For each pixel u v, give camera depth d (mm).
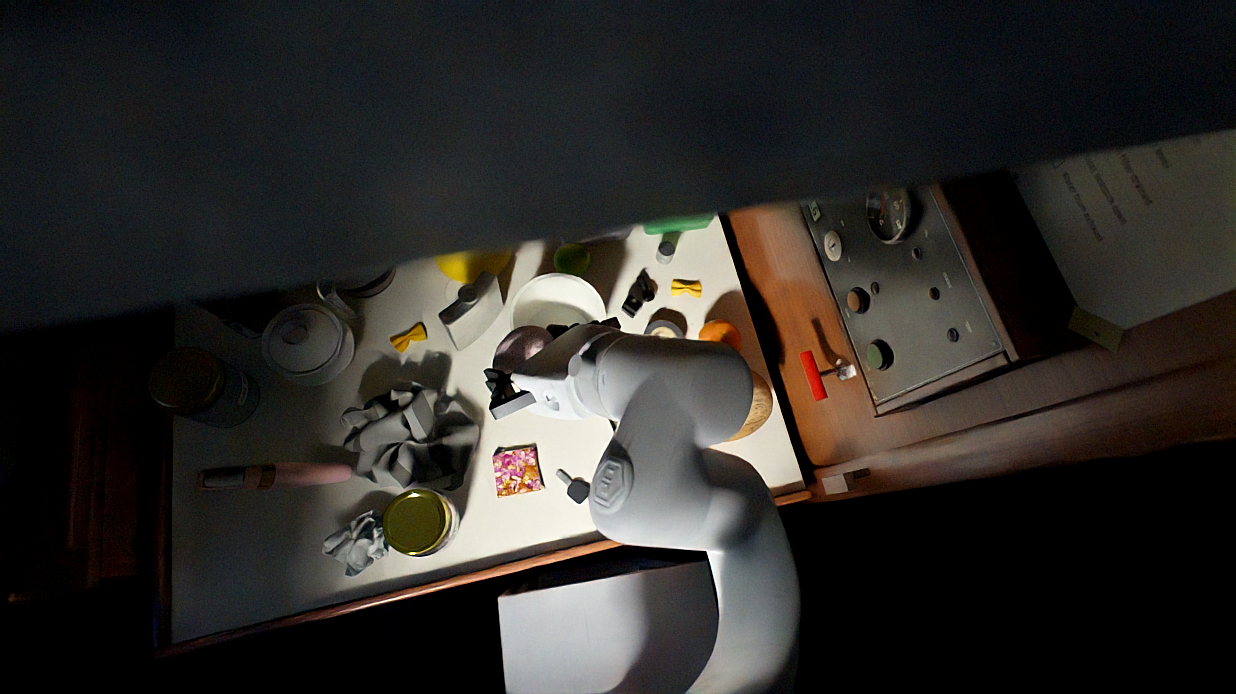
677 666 858
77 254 95
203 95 73
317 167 90
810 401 837
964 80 110
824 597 1596
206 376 698
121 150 78
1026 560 1683
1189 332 348
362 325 849
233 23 65
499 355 627
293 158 87
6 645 1283
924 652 1573
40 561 634
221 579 723
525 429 821
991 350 447
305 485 752
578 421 832
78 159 77
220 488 745
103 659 1394
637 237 942
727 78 93
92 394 690
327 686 1418
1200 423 340
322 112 80
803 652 1545
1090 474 1790
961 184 467
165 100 72
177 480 756
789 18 84
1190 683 1611
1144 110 140
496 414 547
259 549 738
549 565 1557
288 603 721
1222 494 1566
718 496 403
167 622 695
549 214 119
